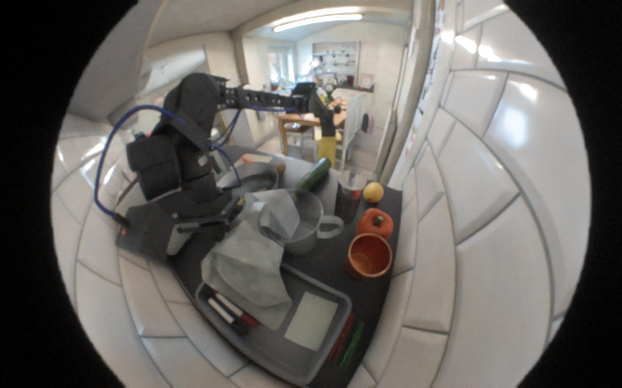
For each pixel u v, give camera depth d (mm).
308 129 1970
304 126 1881
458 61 107
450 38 97
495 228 62
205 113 115
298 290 259
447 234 136
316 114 1346
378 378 87
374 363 119
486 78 57
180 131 90
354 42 2020
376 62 2235
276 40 1945
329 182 473
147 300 85
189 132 102
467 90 106
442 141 204
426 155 282
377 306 233
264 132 2418
